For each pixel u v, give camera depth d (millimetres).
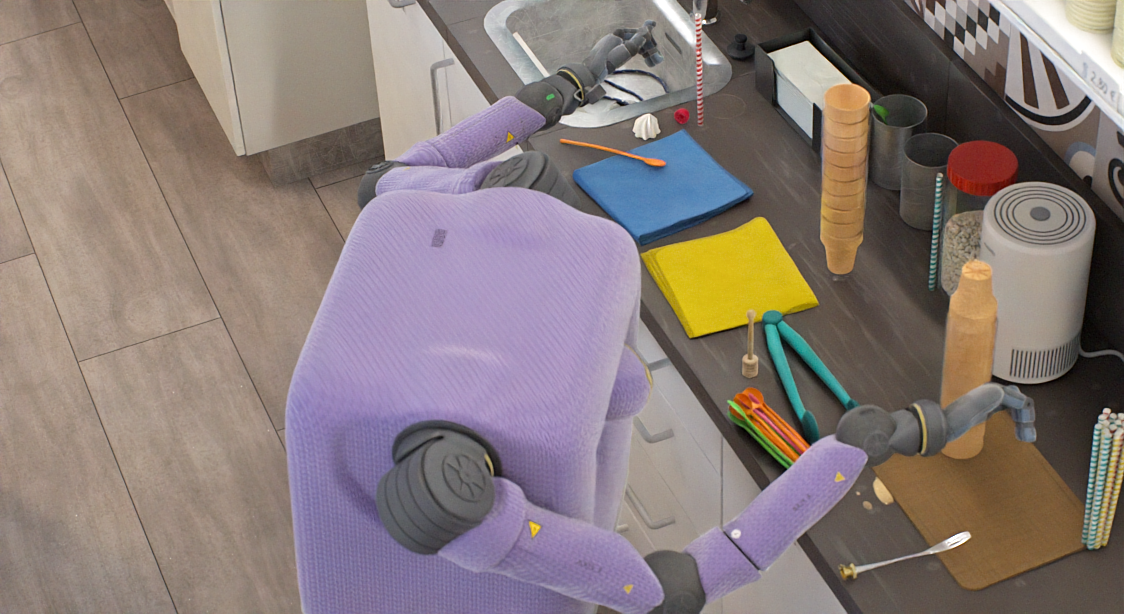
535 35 3688
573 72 3211
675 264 3137
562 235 2642
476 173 2807
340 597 2640
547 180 2740
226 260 4645
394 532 2399
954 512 2765
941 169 3103
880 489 2806
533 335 2514
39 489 4172
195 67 4906
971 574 2688
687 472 3223
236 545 4044
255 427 4270
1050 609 2645
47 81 5168
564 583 2471
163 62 5198
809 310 3064
